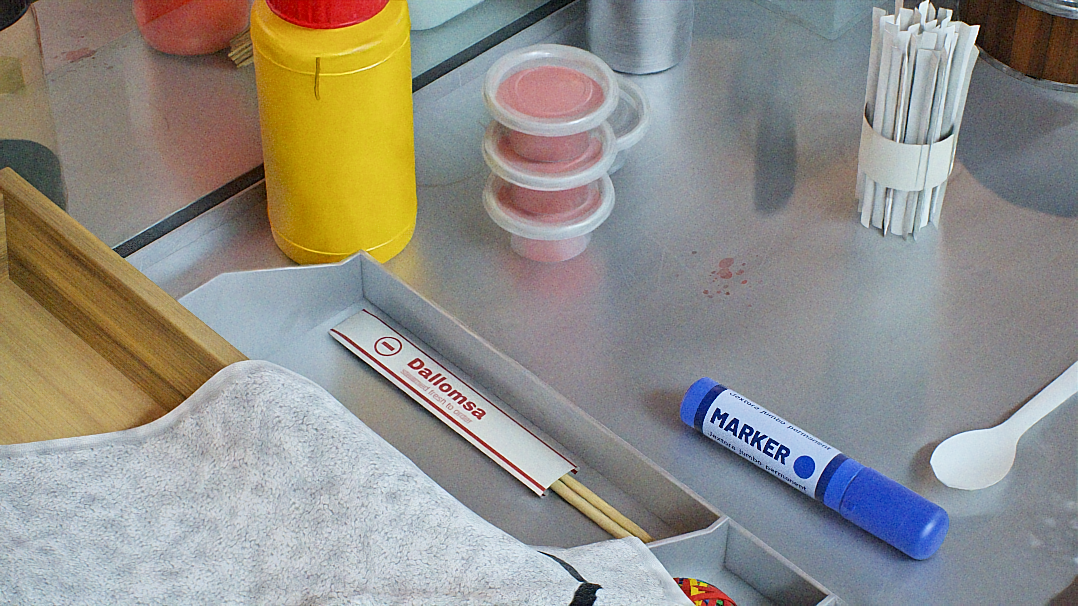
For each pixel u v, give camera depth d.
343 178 1.126
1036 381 1.120
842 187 1.226
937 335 1.143
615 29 1.278
